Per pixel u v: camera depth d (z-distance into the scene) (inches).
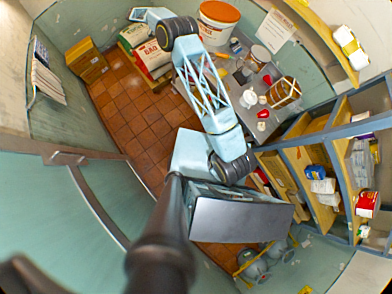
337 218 37.13
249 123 32.56
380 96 10.28
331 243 31.20
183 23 12.99
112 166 39.07
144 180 58.61
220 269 52.06
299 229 54.05
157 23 13.30
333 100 23.12
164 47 15.23
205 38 32.90
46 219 9.07
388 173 11.33
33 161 11.57
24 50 13.75
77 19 34.95
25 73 14.62
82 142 31.81
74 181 18.88
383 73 7.07
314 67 23.67
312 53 21.76
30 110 14.98
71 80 44.37
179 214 6.40
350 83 16.87
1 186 4.52
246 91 30.79
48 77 20.51
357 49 8.74
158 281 1.98
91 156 29.68
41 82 17.66
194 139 24.60
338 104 18.92
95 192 23.17
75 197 16.90
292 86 26.74
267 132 32.80
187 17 13.27
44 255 5.53
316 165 26.84
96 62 55.08
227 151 17.23
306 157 30.71
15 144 8.64
